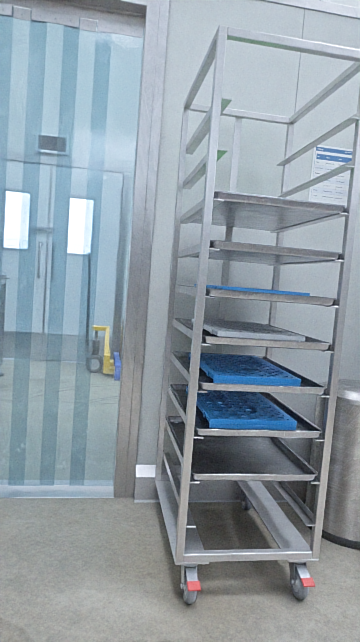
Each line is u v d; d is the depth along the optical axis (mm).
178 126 2035
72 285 5234
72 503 2058
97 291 5286
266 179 2123
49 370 4781
